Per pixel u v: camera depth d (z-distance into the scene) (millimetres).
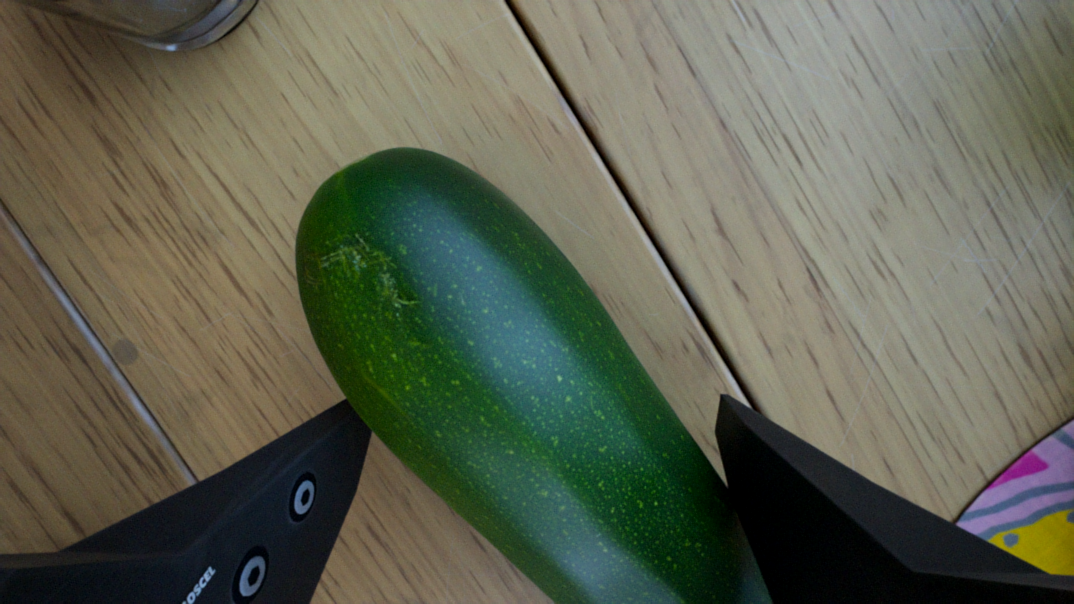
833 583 83
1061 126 126
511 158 136
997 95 126
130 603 62
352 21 134
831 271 134
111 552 70
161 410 152
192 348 149
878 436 138
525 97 134
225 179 142
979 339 133
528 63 132
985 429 136
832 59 127
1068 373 133
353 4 134
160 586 67
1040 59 124
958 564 69
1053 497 136
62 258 148
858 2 125
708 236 135
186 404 151
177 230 145
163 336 149
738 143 131
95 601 58
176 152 142
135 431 154
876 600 74
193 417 152
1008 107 126
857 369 137
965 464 138
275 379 148
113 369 152
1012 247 130
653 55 130
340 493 110
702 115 131
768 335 137
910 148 129
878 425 138
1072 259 129
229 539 78
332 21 135
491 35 132
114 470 156
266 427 151
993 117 126
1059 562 138
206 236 144
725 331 138
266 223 143
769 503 100
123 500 157
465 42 133
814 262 134
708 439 142
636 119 132
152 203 144
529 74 133
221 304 147
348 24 134
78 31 140
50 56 141
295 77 137
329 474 105
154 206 144
